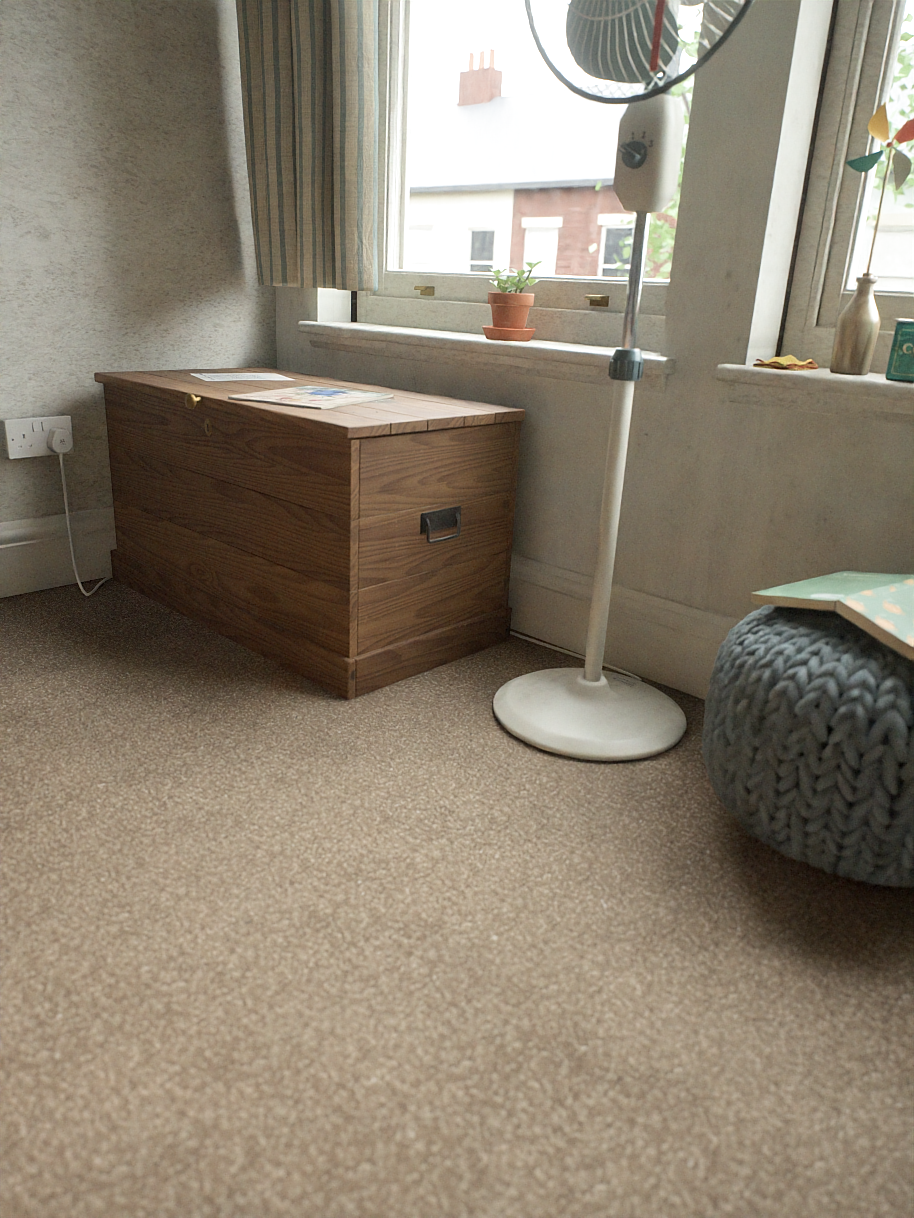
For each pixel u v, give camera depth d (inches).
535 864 47.20
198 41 81.05
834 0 56.37
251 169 82.24
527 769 56.51
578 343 75.51
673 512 66.95
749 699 45.76
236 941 40.64
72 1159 30.33
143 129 79.59
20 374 77.54
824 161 59.31
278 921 42.04
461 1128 32.19
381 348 83.74
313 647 65.93
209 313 88.94
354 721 61.49
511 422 70.13
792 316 62.89
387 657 66.19
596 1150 31.63
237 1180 29.92
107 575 87.52
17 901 42.45
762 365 59.15
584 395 70.15
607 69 49.23
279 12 74.78
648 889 45.69
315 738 58.94
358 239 76.58
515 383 74.57
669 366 63.65
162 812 50.02
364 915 42.73
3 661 67.88
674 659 68.65
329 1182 30.01
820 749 42.64
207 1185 29.70
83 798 50.94
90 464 84.20
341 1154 31.00
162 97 80.05
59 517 83.02
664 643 68.96
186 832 48.35
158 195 82.12
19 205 73.97
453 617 71.30
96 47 75.03
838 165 58.78
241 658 70.63
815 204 60.27
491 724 62.09
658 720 61.11
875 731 41.19
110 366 83.11
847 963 41.27
